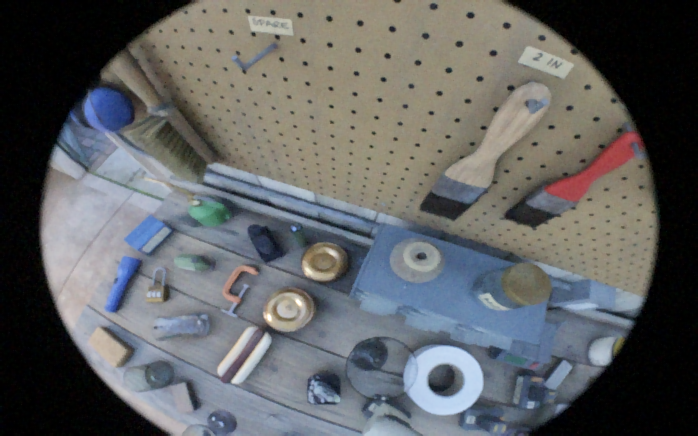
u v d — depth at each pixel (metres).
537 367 0.518
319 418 0.497
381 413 0.447
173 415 0.475
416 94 0.228
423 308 0.408
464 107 0.223
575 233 0.329
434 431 0.486
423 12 0.159
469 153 0.273
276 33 0.210
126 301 0.588
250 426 0.480
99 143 1.956
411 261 0.379
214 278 0.627
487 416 0.462
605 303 0.450
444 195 0.304
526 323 0.399
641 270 0.338
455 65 0.190
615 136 0.184
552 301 0.558
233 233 0.684
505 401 0.514
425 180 0.344
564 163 0.235
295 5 0.180
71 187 1.741
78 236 1.557
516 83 0.184
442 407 0.467
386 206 0.448
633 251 0.308
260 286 0.622
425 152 0.295
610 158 0.178
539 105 0.148
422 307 0.409
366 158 0.343
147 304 0.588
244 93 0.300
